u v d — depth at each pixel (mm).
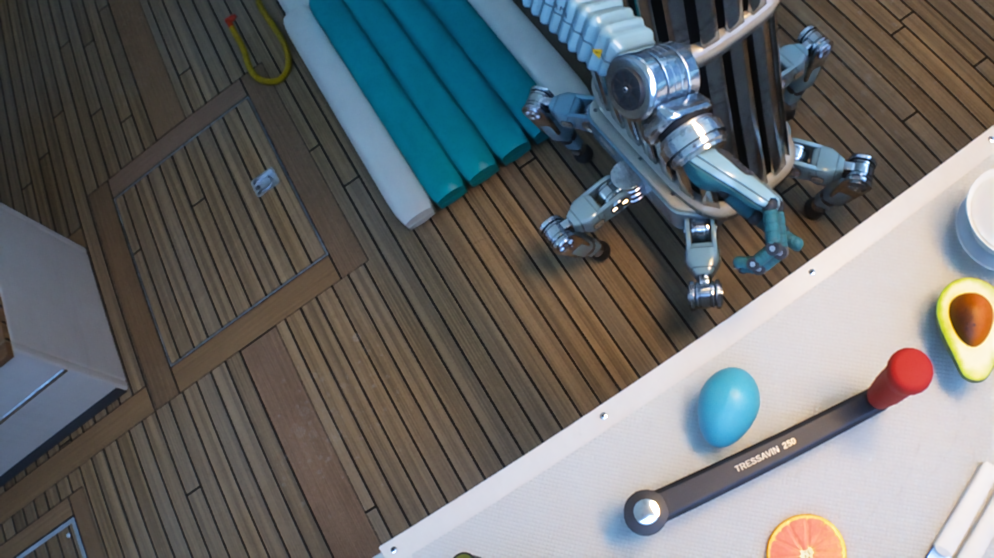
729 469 693
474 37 1940
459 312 1797
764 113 1233
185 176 2184
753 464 691
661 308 1668
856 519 680
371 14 2067
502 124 1830
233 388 1900
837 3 1792
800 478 708
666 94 685
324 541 1701
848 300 750
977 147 761
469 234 1857
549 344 1712
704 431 713
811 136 1700
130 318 2071
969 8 1689
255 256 2014
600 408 787
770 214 657
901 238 754
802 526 687
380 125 1946
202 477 1842
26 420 1845
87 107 2431
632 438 767
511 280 1788
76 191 2309
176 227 2129
